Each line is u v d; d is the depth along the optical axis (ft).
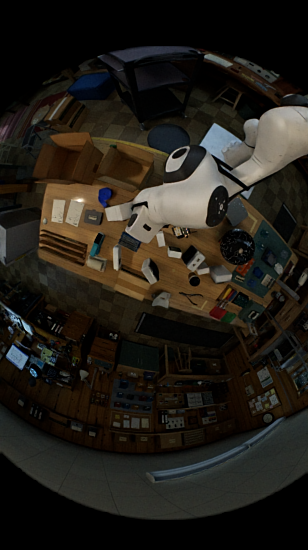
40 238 2.095
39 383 3.695
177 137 1.879
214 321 7.952
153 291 2.986
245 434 3.590
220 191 0.498
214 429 4.736
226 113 2.070
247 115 1.721
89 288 6.257
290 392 3.551
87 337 7.203
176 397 6.890
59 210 1.879
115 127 2.549
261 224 2.246
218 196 0.504
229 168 0.714
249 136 0.815
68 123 1.494
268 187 3.939
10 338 4.082
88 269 2.615
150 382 7.477
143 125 2.471
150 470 1.274
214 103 1.777
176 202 0.591
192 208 0.558
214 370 8.786
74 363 5.451
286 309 4.954
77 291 6.313
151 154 1.254
